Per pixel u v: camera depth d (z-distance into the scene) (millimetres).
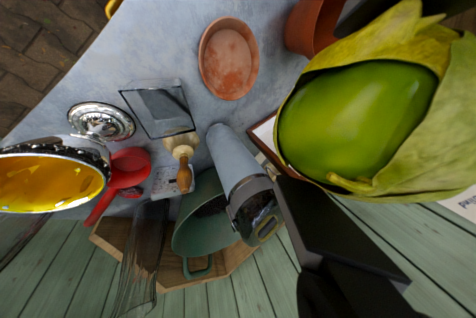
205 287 565
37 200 165
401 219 370
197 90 284
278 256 466
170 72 254
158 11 216
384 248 363
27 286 604
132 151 276
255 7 255
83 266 717
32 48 750
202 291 565
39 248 676
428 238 341
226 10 242
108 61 224
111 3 259
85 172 198
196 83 277
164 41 232
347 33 51
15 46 734
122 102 254
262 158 487
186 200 352
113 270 769
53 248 698
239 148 243
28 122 234
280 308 416
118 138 270
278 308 418
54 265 670
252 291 469
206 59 258
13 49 738
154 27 222
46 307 601
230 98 300
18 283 597
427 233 345
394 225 371
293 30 263
